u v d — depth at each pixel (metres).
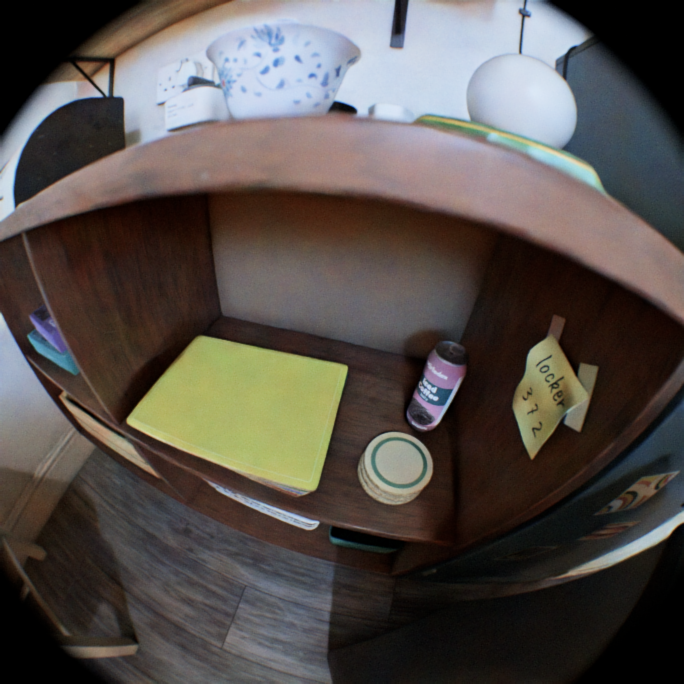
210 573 0.482
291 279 0.461
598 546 0.216
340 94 0.271
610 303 0.113
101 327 0.254
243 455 0.290
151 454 0.383
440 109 0.257
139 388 0.344
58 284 0.176
